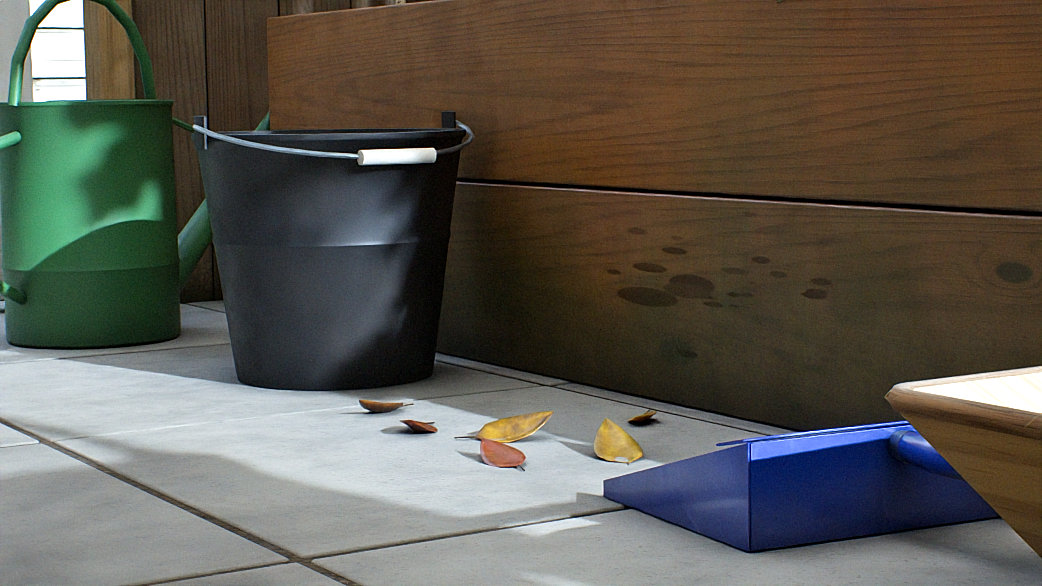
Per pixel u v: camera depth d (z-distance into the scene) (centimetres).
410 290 187.8
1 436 163.3
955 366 143.7
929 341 145.9
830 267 155.1
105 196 218.7
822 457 119.8
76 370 203.4
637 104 176.5
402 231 185.5
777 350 161.6
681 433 160.0
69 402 181.7
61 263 218.7
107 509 133.7
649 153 175.4
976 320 141.5
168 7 264.7
